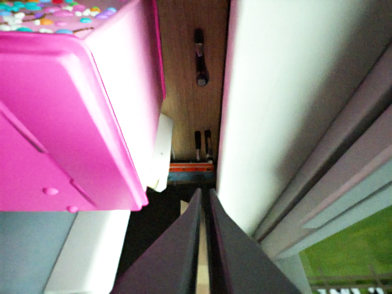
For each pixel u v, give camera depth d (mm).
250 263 55
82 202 137
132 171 118
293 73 106
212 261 85
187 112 313
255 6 81
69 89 64
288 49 96
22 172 104
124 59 105
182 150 393
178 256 58
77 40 59
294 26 87
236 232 70
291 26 87
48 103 69
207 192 1561
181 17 208
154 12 190
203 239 371
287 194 217
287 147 159
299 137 149
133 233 1383
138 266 54
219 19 210
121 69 101
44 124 77
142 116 149
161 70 238
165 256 58
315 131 144
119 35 97
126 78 109
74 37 58
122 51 102
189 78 265
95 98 75
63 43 59
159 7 200
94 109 74
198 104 301
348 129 124
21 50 58
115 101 94
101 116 80
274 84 111
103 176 110
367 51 97
